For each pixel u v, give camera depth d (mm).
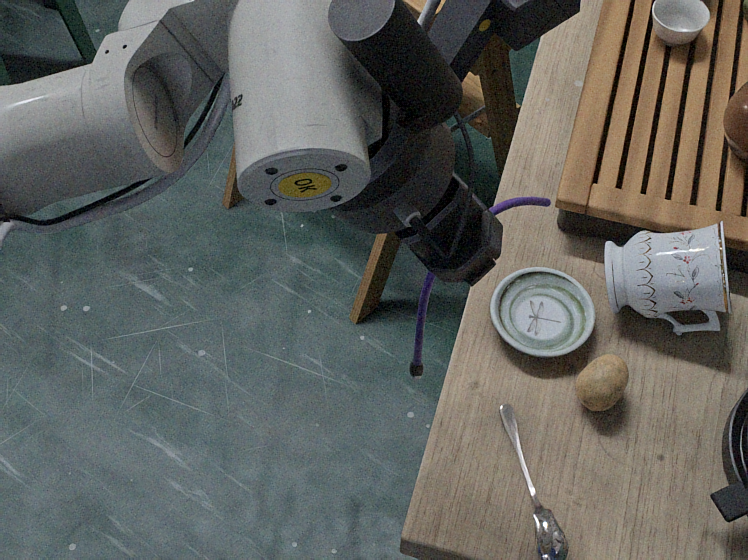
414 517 816
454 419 866
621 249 897
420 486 831
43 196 519
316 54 466
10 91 511
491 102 1596
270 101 457
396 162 525
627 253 882
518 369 894
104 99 486
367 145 503
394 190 543
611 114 1004
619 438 857
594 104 998
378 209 554
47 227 524
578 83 1095
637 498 826
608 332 916
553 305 922
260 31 471
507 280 920
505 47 1509
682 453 849
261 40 470
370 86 501
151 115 509
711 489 831
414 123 521
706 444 854
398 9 448
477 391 881
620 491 830
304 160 452
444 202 596
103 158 496
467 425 863
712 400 877
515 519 816
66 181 508
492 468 841
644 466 842
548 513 804
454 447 851
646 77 1025
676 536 808
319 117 453
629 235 953
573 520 815
